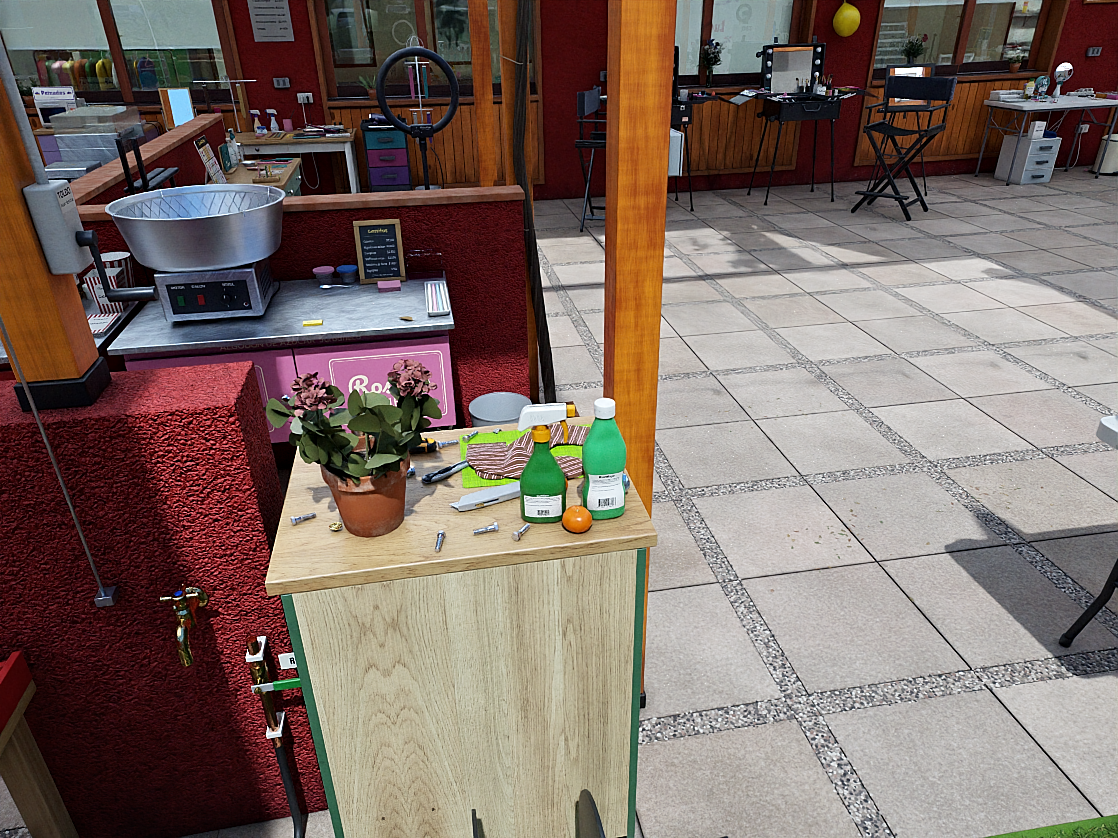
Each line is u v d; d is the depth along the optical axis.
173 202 2.667
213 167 4.375
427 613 1.342
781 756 2.004
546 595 1.372
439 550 1.313
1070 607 2.482
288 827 1.857
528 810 1.627
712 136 7.892
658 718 2.120
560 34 7.227
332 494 1.345
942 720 2.100
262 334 2.447
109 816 1.770
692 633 2.396
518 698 1.475
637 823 1.849
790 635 2.384
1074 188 7.808
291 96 7.066
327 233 2.901
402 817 1.566
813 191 7.971
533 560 1.331
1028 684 2.207
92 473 1.392
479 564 1.315
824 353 4.301
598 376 4.086
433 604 1.336
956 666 2.267
